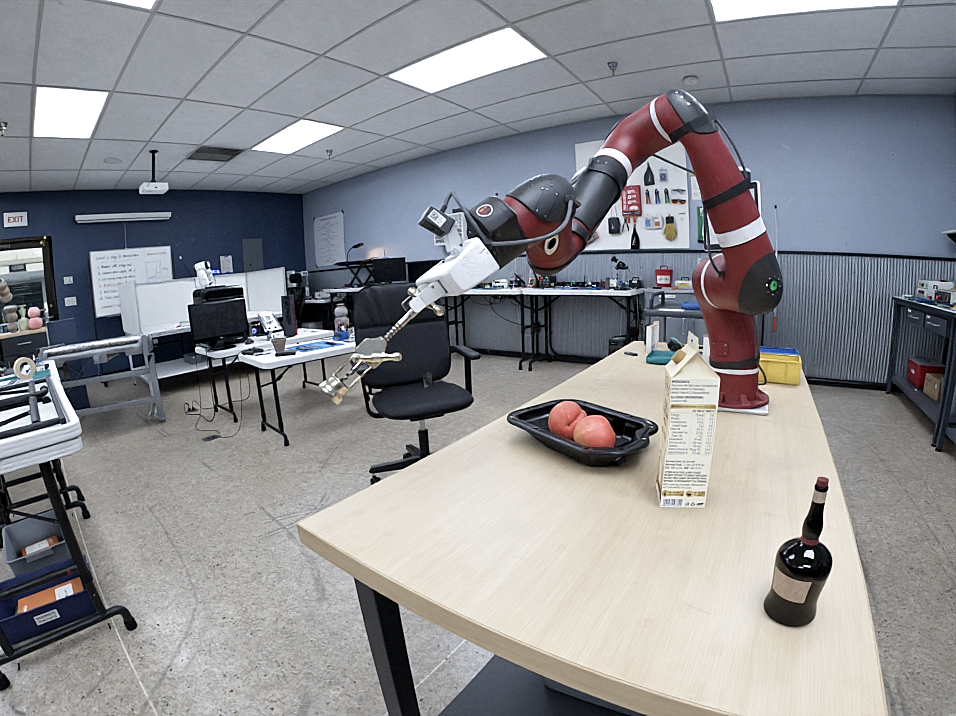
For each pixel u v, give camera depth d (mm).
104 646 988
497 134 4980
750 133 3496
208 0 1724
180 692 896
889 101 2640
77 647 950
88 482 2116
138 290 4701
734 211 756
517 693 804
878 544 1307
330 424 3287
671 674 322
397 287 2426
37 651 879
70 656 906
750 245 767
